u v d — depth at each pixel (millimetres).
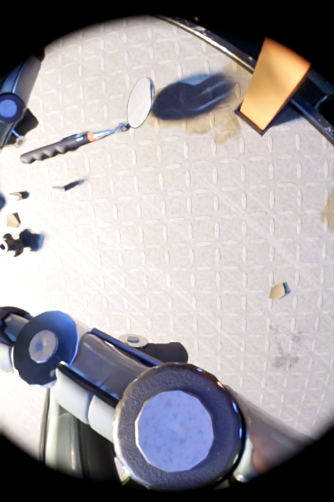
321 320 357
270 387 401
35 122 193
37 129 379
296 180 321
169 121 337
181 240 373
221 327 393
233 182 339
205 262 374
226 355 403
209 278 378
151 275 397
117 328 434
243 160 329
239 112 314
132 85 334
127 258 398
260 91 236
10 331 53
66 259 423
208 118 325
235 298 377
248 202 341
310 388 386
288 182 324
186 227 367
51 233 417
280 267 352
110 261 406
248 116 312
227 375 412
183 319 403
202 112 325
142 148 353
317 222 327
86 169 378
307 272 345
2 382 553
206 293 385
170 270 388
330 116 557
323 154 304
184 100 326
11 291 468
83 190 387
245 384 409
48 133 377
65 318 50
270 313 371
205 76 312
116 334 437
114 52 326
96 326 442
